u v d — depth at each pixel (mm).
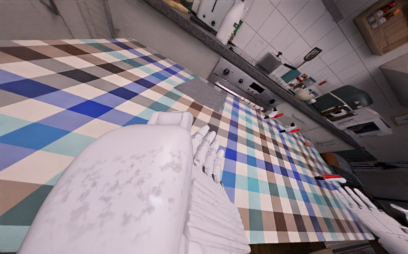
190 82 448
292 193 357
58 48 247
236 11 424
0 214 108
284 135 645
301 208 335
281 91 648
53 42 250
